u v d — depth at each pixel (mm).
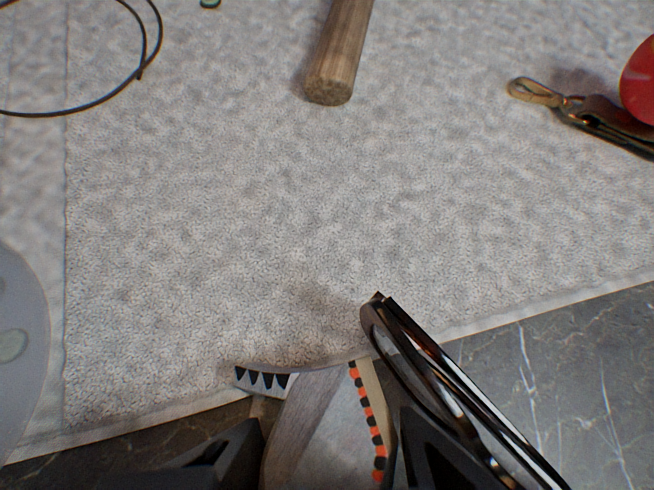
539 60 256
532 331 184
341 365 130
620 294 194
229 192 203
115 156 209
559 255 197
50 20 250
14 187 198
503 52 257
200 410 159
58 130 214
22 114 214
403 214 202
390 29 262
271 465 126
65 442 152
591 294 189
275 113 227
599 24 274
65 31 246
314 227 197
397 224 200
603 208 210
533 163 220
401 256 192
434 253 194
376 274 188
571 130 232
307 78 212
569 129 232
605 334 185
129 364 165
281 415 134
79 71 233
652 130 215
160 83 232
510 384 173
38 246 185
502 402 170
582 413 169
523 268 193
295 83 237
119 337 170
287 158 214
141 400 160
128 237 189
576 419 168
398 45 255
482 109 235
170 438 158
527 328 184
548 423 167
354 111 230
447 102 236
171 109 224
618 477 160
